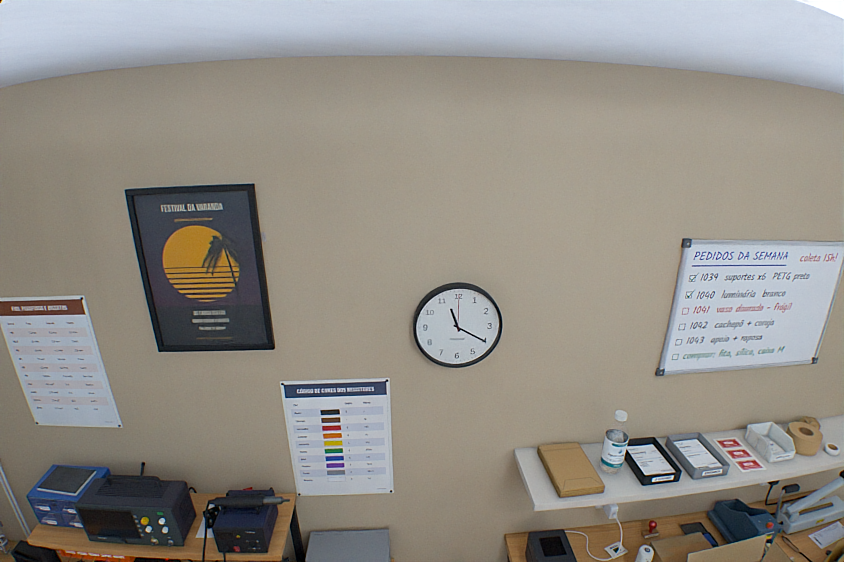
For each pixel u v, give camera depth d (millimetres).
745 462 1305
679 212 1176
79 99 970
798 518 1444
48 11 452
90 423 1281
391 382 1301
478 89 1036
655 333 1304
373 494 1447
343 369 1275
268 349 1217
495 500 1493
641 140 1101
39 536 1133
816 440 1289
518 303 1239
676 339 1307
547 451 1356
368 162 1078
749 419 1459
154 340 1203
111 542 1149
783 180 1161
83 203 1058
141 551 1140
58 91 957
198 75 979
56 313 1149
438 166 1093
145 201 1062
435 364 1289
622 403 1386
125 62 889
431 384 1312
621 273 1228
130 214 1061
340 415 1323
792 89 1071
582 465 1294
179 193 1063
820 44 593
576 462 1307
